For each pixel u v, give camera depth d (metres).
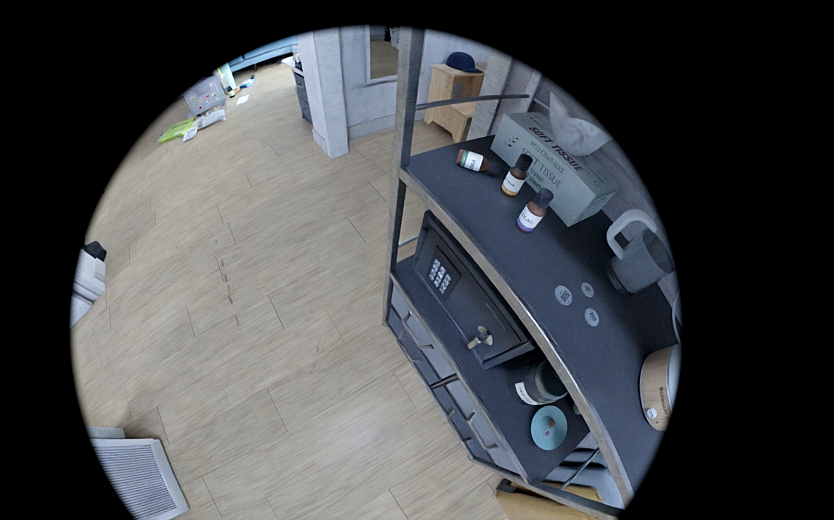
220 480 0.843
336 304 1.072
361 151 1.392
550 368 0.429
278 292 1.090
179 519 0.773
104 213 1.349
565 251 0.294
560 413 0.504
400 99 0.240
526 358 0.563
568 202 0.286
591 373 0.243
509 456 0.509
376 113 1.349
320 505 0.828
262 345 1.016
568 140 0.259
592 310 0.266
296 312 1.061
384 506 0.829
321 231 1.192
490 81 0.352
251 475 0.856
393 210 0.428
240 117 1.614
